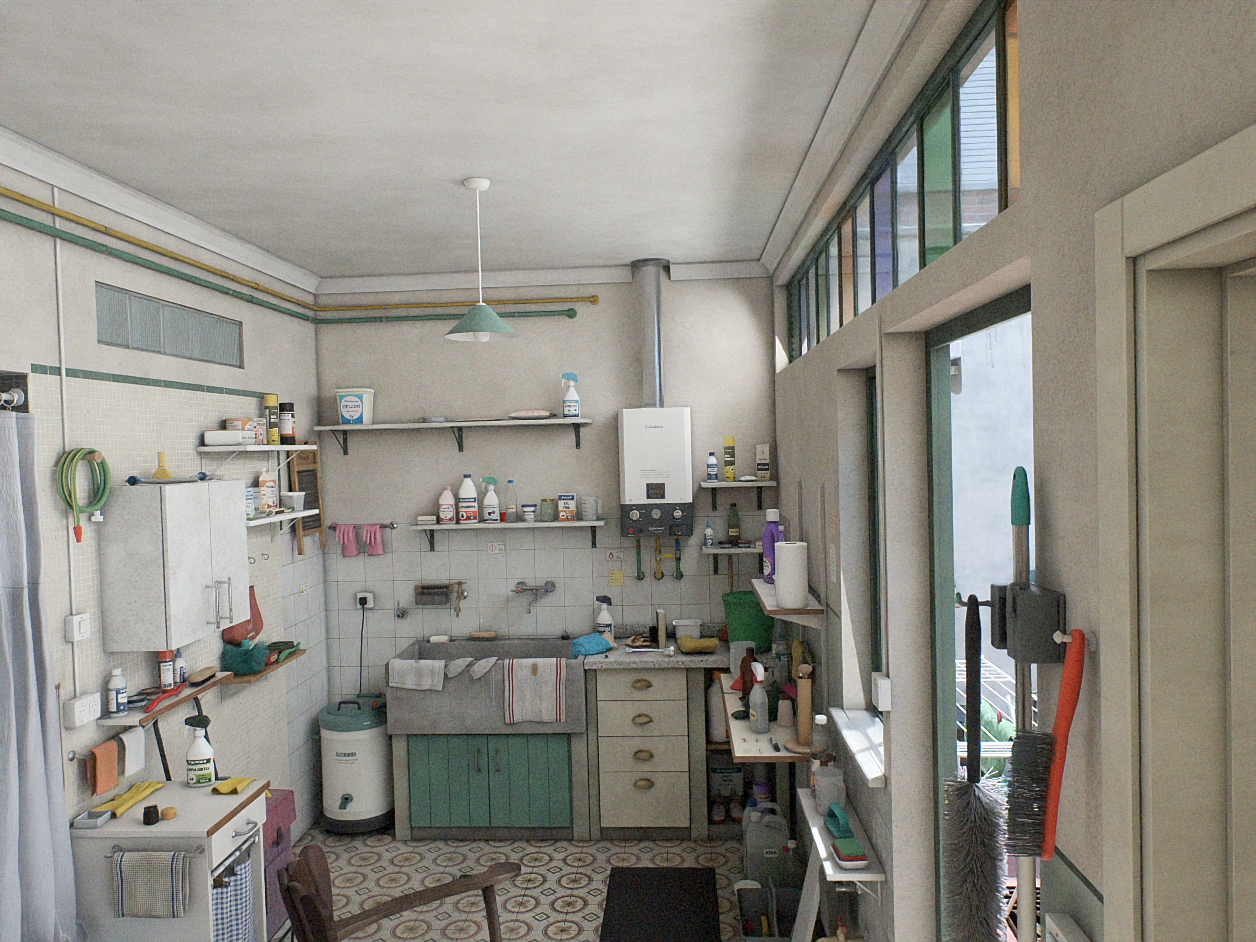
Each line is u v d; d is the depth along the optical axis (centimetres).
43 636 261.9
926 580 220.5
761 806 394.0
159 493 292.7
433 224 367.0
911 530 220.3
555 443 471.3
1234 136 78.3
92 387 293.6
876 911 244.3
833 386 290.3
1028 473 456.5
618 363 468.0
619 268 460.5
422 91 231.1
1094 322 108.7
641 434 445.2
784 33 203.9
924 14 177.0
